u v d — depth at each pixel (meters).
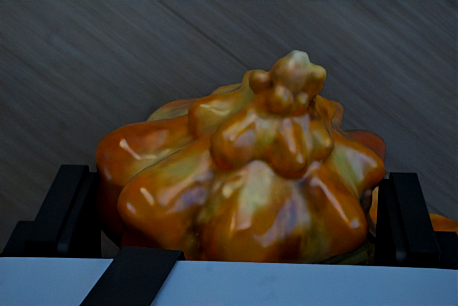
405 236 0.204
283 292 0.154
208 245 0.211
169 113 0.236
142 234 0.211
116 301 0.147
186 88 0.267
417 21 0.271
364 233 0.214
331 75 0.270
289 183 0.214
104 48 0.265
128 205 0.212
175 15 0.265
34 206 0.266
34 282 0.157
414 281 0.158
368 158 0.226
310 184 0.215
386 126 0.272
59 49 0.264
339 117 0.233
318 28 0.269
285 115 0.214
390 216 0.214
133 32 0.265
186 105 0.236
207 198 0.213
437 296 0.154
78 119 0.265
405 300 0.153
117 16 0.264
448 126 0.274
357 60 0.270
